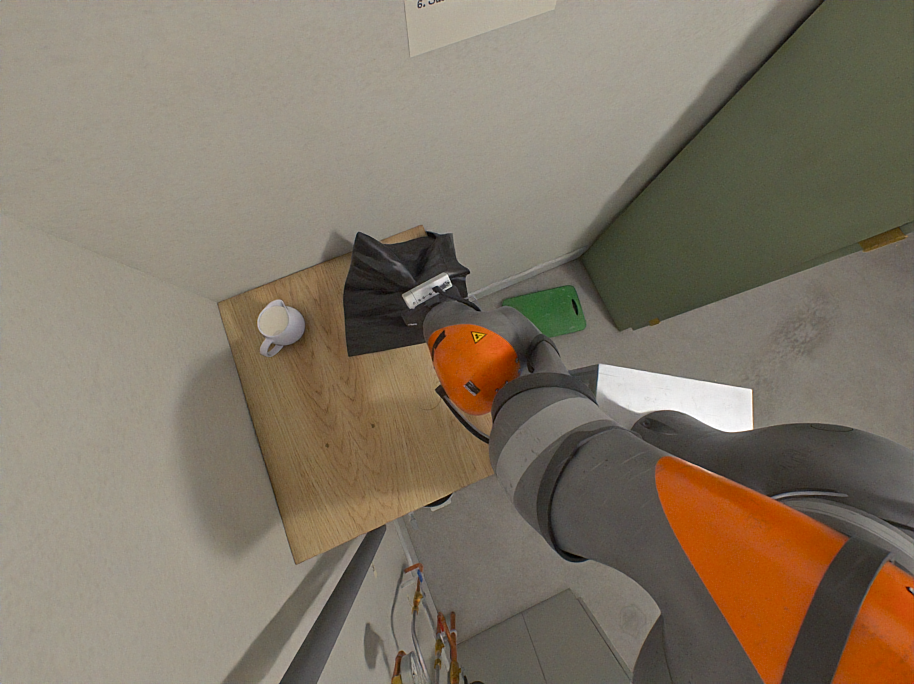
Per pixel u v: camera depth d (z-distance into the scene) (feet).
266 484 2.226
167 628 1.284
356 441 2.320
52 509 1.093
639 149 3.001
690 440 2.132
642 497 0.737
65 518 1.117
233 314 2.495
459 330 1.497
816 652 0.477
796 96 2.327
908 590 0.502
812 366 5.432
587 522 0.803
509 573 4.792
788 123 2.425
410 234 2.637
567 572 4.801
